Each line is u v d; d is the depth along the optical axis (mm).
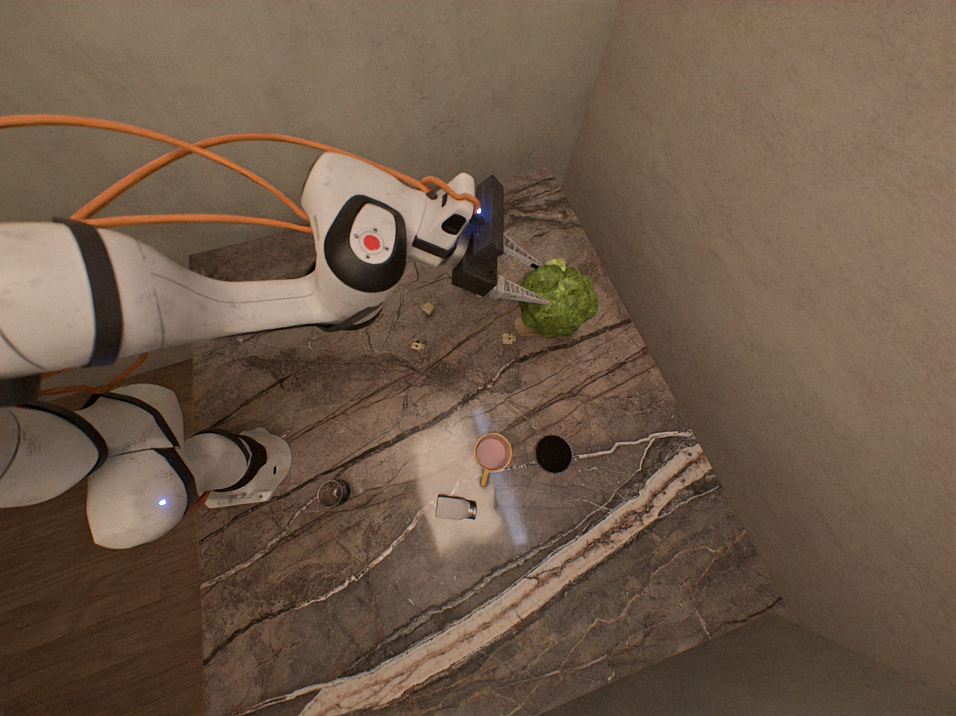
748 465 971
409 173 1152
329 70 812
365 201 352
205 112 805
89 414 444
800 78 590
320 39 755
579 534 788
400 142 1040
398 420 880
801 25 567
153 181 903
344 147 995
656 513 804
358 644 715
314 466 840
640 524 796
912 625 694
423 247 417
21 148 751
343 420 880
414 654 709
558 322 547
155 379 1668
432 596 745
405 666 702
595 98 1096
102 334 242
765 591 750
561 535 787
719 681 893
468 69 916
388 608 737
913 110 482
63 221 244
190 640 1303
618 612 736
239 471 682
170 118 792
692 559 771
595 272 1040
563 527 793
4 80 651
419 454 850
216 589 749
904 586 685
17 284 211
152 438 508
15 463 346
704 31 716
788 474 857
